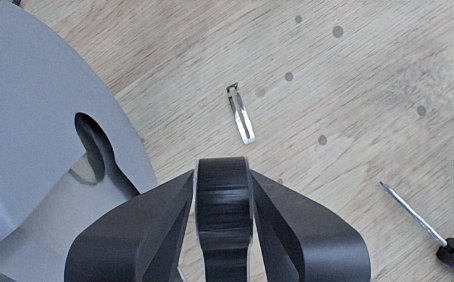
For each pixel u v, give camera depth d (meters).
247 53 0.308
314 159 0.298
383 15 0.309
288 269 0.103
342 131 0.300
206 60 0.308
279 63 0.307
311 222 0.080
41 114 0.134
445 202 0.292
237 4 0.313
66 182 0.150
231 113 0.303
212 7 0.313
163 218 0.088
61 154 0.133
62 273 0.128
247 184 0.122
